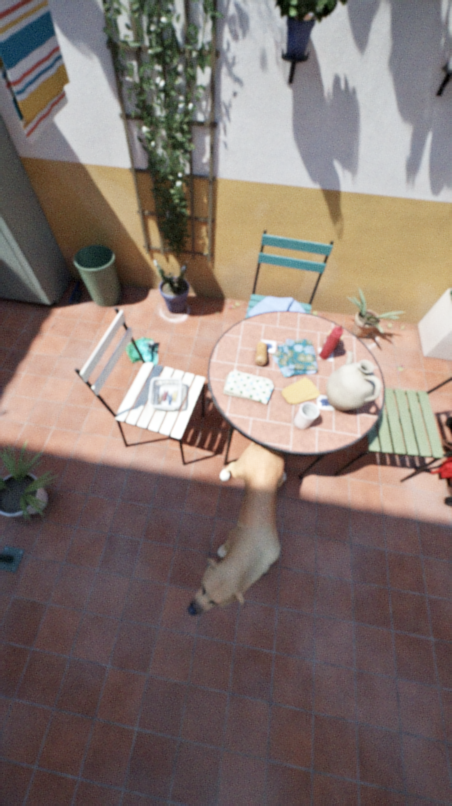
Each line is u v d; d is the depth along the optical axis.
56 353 2.367
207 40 1.402
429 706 1.430
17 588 1.632
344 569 1.693
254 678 1.470
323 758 1.345
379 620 1.585
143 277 2.627
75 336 2.448
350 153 1.664
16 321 2.515
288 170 1.780
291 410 1.316
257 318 1.563
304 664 1.497
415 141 1.576
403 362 2.367
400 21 1.265
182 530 1.778
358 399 1.172
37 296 2.477
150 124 1.680
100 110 1.690
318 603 1.617
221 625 1.567
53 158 1.941
